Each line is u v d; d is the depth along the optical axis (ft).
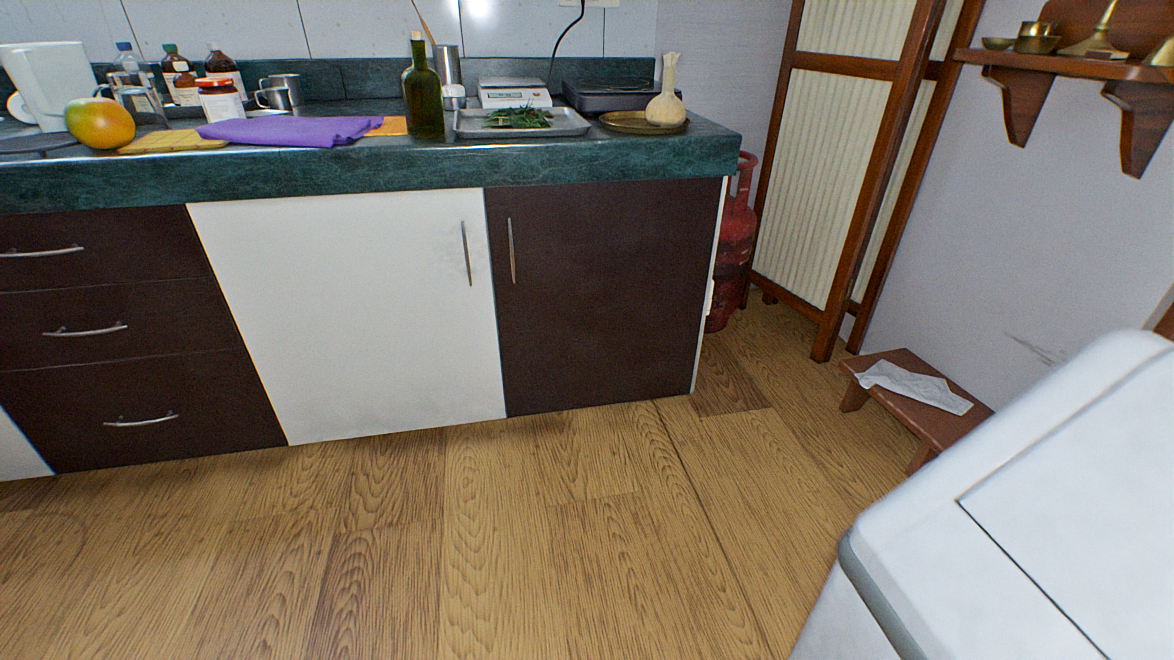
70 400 3.796
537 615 3.315
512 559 3.655
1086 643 1.019
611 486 4.238
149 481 4.173
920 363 4.921
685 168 3.800
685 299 4.527
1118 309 3.388
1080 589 1.065
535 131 3.514
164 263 3.419
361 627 3.223
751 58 5.628
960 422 4.204
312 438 4.475
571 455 4.526
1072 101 3.528
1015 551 1.179
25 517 3.837
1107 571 1.048
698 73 5.596
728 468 4.424
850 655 1.556
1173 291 3.135
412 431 4.746
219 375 3.955
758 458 4.529
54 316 3.443
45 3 4.120
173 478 4.208
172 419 4.074
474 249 3.851
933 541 1.314
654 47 5.350
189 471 4.276
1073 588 1.074
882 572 1.383
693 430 4.822
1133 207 3.245
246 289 3.638
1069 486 1.163
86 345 3.599
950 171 4.561
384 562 3.613
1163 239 3.108
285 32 4.603
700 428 4.847
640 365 4.832
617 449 4.598
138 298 3.505
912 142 4.773
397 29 4.780
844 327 6.220
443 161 3.405
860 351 5.964
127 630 3.156
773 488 4.243
